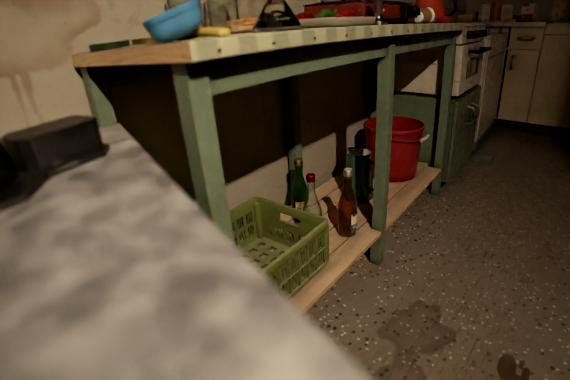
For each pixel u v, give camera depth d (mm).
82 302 215
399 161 1570
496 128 2822
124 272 242
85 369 168
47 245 280
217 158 585
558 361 881
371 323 1081
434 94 1689
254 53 603
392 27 899
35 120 706
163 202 340
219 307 207
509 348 937
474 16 2651
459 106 1650
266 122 1289
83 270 246
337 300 1187
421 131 1545
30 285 232
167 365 170
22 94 674
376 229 1276
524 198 1719
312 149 1562
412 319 1079
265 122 1285
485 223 1540
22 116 684
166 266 247
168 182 384
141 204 339
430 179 1634
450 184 1923
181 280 232
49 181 415
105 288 227
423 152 1829
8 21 624
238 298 214
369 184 1454
